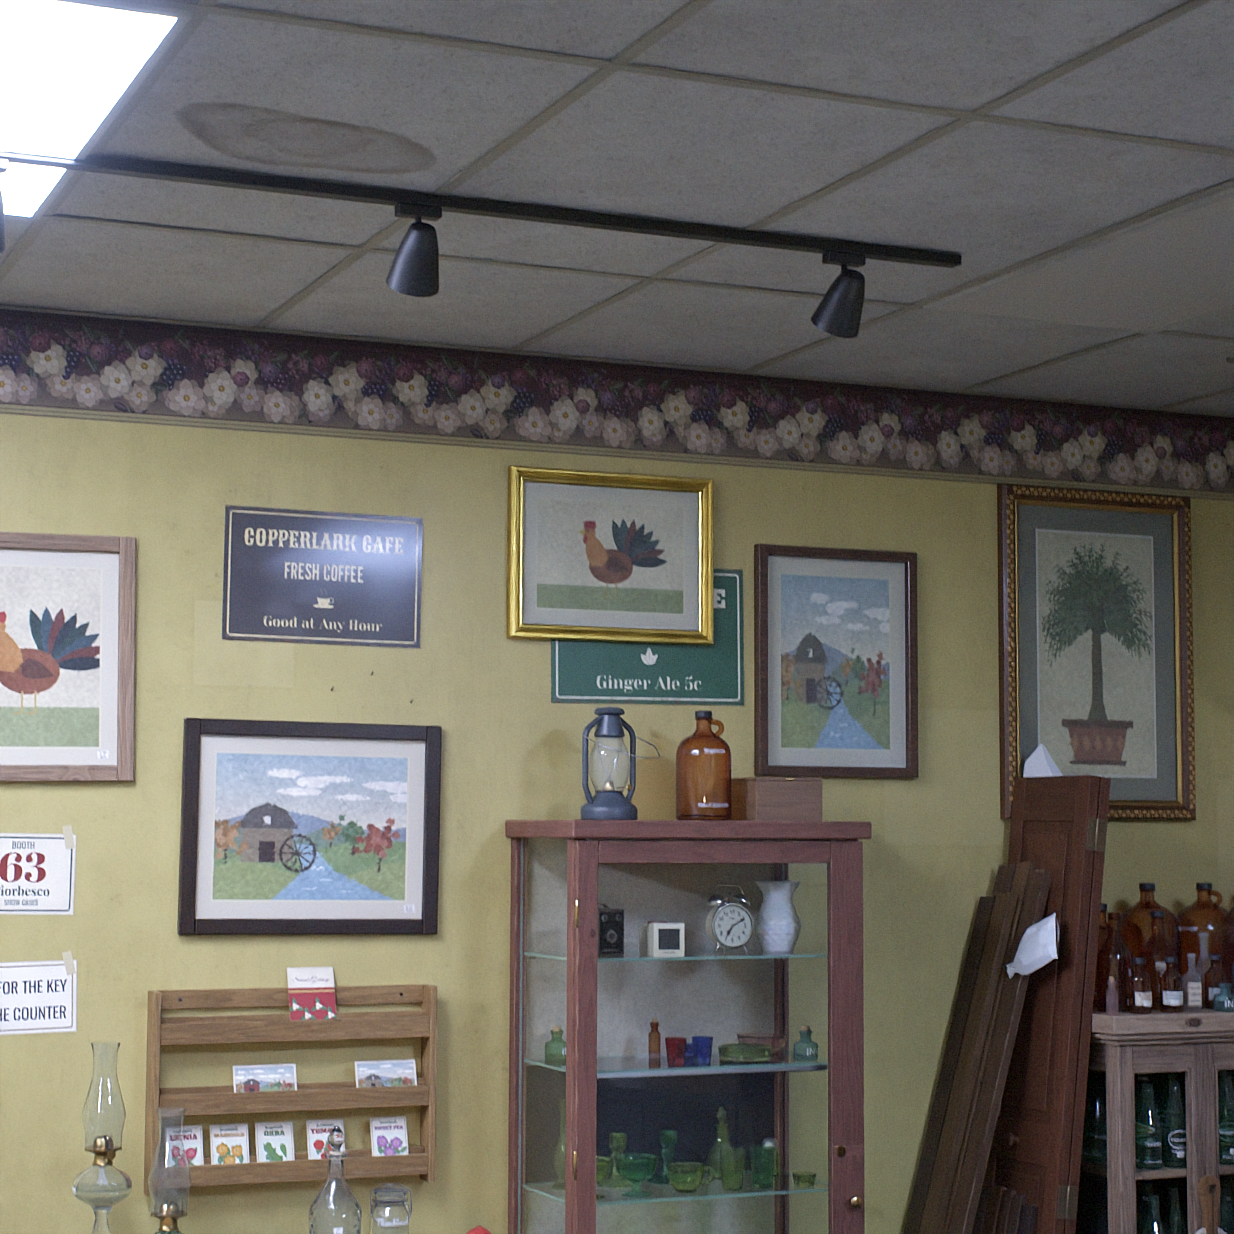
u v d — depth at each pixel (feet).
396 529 17.882
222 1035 16.862
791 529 19.210
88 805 16.824
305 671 17.525
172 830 17.044
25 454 16.848
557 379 18.503
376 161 13.182
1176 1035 18.551
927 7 10.679
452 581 18.033
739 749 18.869
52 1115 16.555
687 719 18.711
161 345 17.293
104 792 16.876
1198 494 20.816
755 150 12.938
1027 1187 18.670
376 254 15.309
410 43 11.197
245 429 17.489
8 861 16.573
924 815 19.482
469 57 11.395
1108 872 20.139
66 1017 16.643
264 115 12.342
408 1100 17.363
